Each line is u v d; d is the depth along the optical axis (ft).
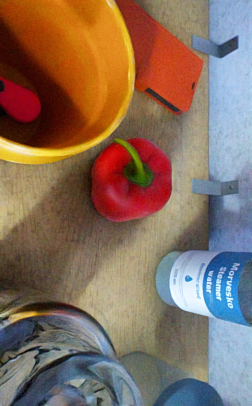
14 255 1.085
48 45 0.982
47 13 0.898
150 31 1.344
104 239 1.248
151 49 1.341
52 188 1.160
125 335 1.269
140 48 1.315
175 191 1.426
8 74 1.075
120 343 1.256
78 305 1.183
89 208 1.225
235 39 1.528
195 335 1.436
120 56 0.862
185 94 1.417
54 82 1.054
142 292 1.317
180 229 1.428
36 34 0.963
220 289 1.054
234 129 1.512
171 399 0.968
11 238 1.083
